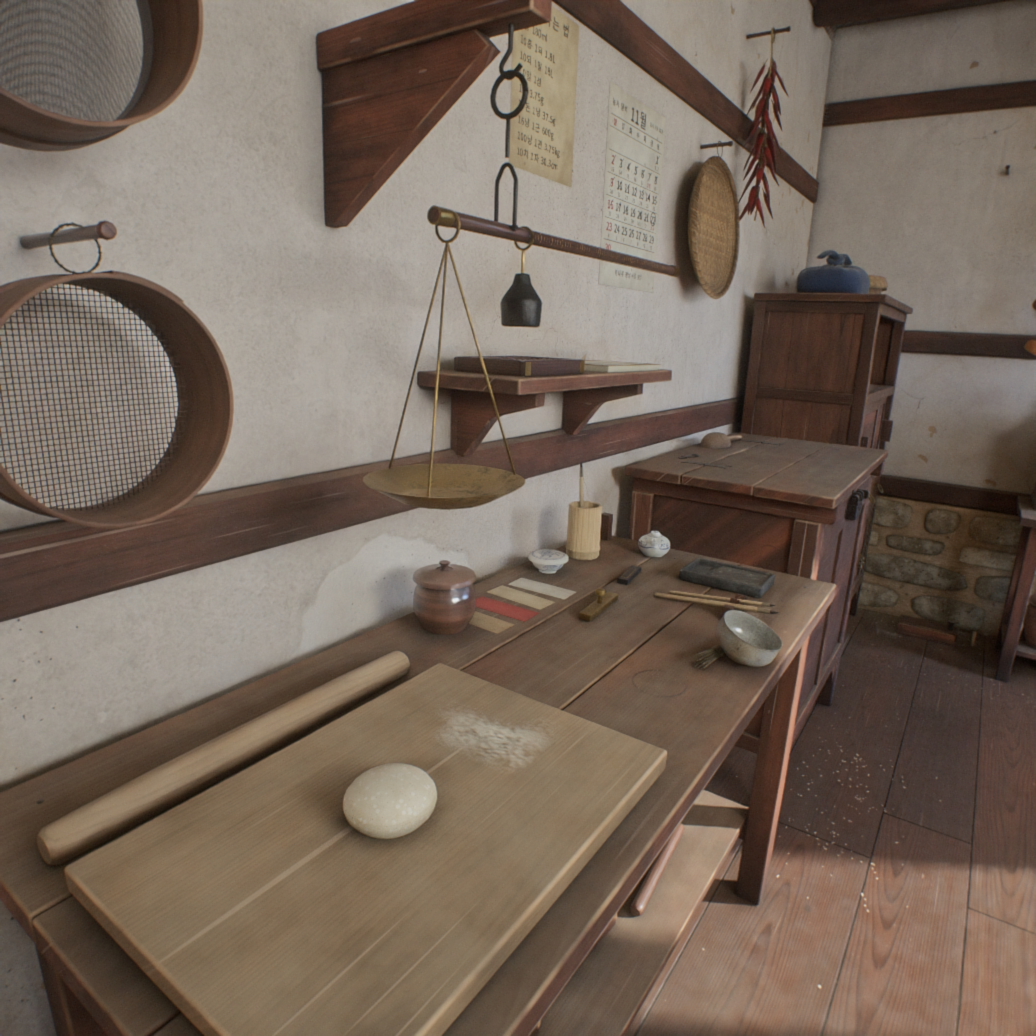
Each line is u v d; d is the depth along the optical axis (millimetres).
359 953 468
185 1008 434
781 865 1592
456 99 782
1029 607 2522
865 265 2912
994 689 2447
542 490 1502
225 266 813
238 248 822
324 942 475
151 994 466
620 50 1445
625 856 616
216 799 616
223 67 764
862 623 3007
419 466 832
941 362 2819
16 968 744
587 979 1075
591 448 1623
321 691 807
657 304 1820
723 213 1976
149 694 828
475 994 462
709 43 1812
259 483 910
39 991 769
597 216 1491
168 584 825
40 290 522
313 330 934
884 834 1699
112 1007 454
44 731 732
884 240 2852
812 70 2629
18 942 742
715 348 2243
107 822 595
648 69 1547
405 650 1001
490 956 471
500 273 1248
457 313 1171
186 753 679
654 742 794
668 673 959
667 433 1991
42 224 648
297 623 1002
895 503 3004
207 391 692
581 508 1402
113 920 484
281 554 957
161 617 824
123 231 711
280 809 608
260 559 929
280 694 868
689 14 1687
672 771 741
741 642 950
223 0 749
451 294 1150
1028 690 2444
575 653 1010
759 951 1359
